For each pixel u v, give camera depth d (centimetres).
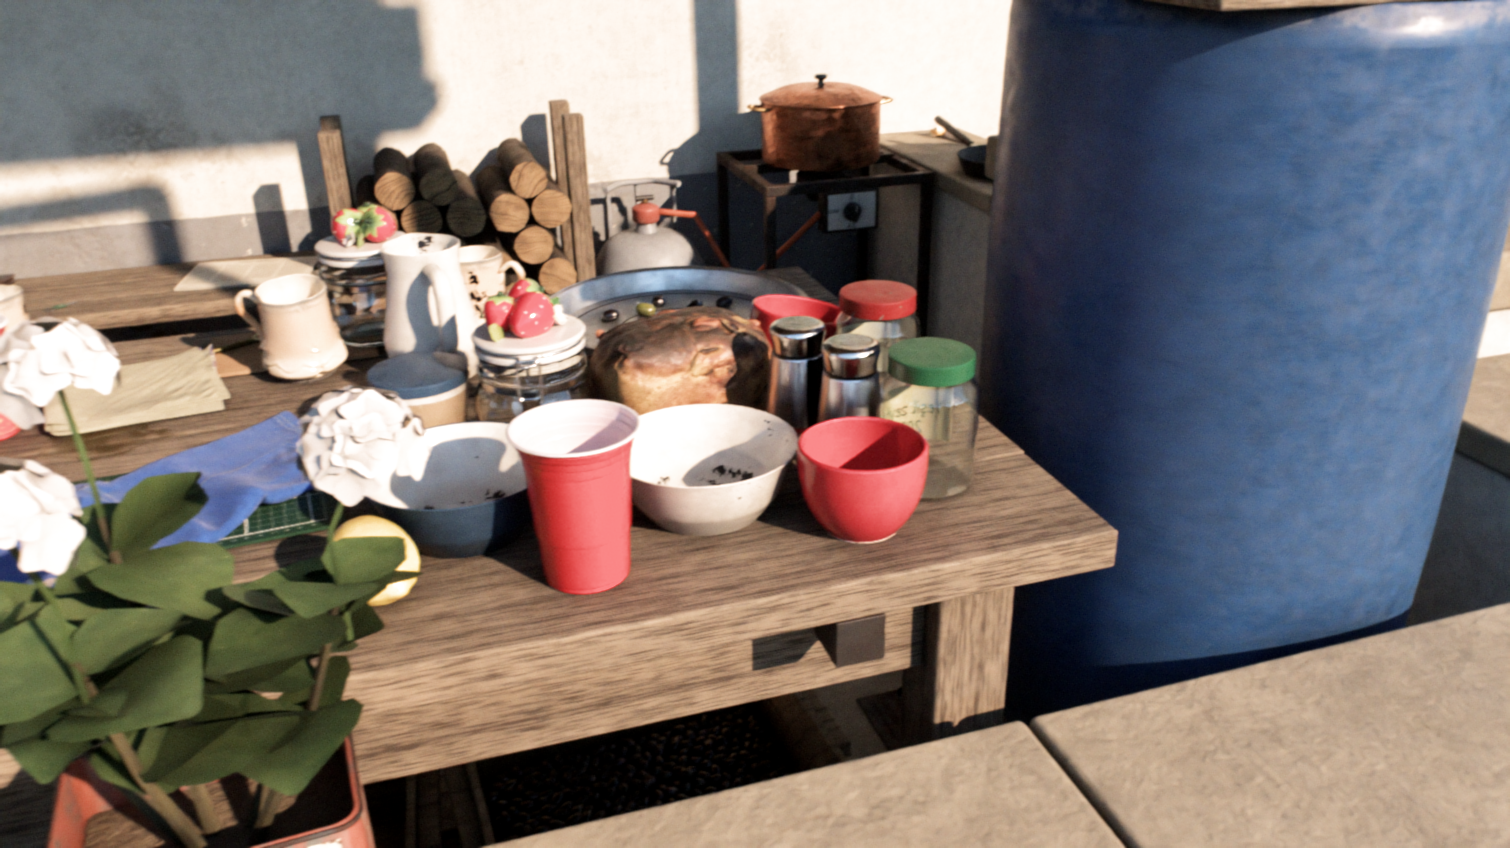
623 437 86.0
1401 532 108.3
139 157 270.0
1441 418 104.8
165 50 263.0
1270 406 99.5
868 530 89.6
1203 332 98.6
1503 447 143.1
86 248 274.1
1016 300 112.2
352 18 272.6
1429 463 106.5
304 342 120.1
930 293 298.0
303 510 96.6
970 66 325.2
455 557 89.9
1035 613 120.2
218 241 282.5
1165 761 91.7
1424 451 105.1
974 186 265.9
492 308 101.4
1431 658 103.2
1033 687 123.8
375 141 284.7
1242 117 91.3
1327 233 93.2
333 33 272.5
